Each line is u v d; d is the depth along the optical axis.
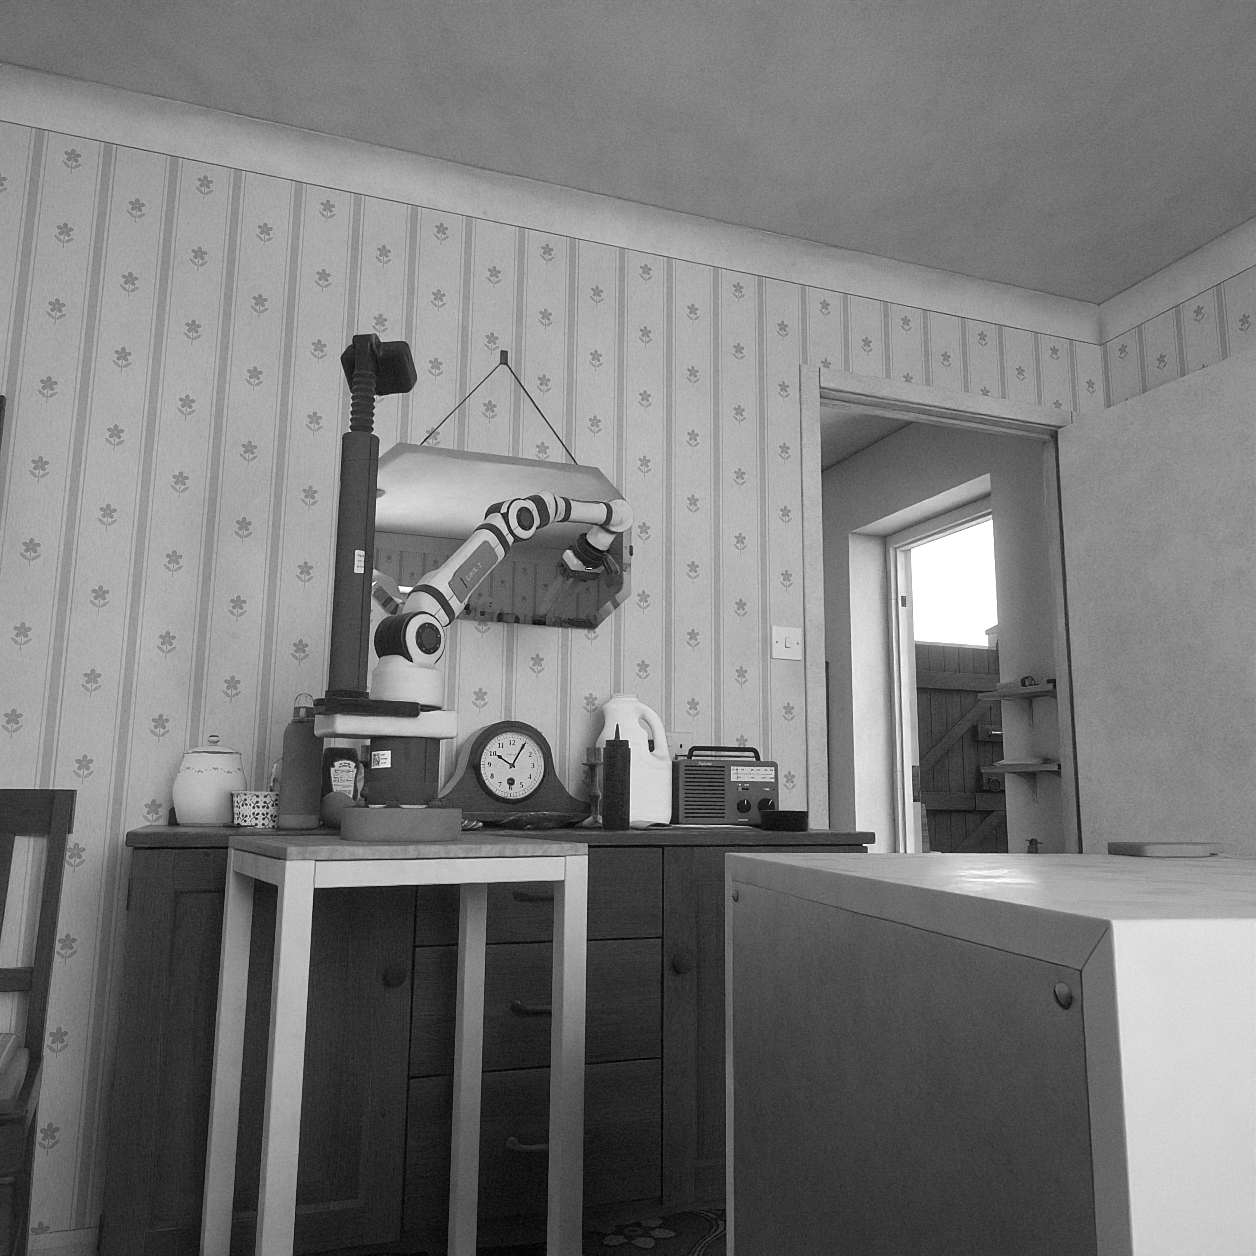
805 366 2.810
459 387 2.473
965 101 2.234
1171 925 0.367
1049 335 3.154
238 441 2.277
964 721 6.145
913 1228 0.495
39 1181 1.949
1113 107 2.248
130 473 2.190
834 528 4.609
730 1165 0.779
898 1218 0.511
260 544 2.260
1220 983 0.367
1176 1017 0.362
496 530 1.679
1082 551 2.976
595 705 2.472
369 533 1.478
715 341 2.739
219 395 2.277
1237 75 2.146
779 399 2.782
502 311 2.541
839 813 4.418
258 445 2.290
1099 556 2.918
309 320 2.372
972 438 3.765
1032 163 2.447
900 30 2.032
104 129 2.269
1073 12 1.981
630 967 1.935
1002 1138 0.424
